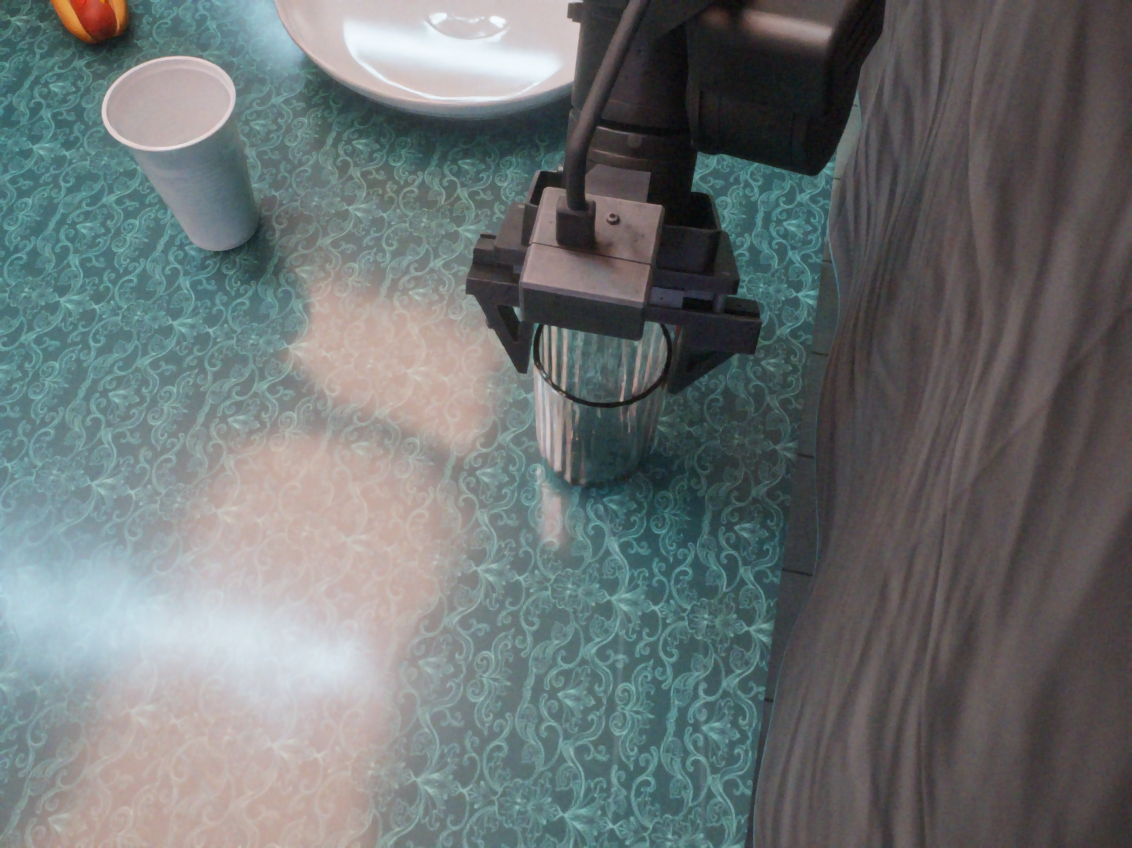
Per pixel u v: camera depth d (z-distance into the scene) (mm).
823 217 633
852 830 300
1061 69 271
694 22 347
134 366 568
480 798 462
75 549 515
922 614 275
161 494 530
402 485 537
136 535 519
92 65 680
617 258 320
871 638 326
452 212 627
